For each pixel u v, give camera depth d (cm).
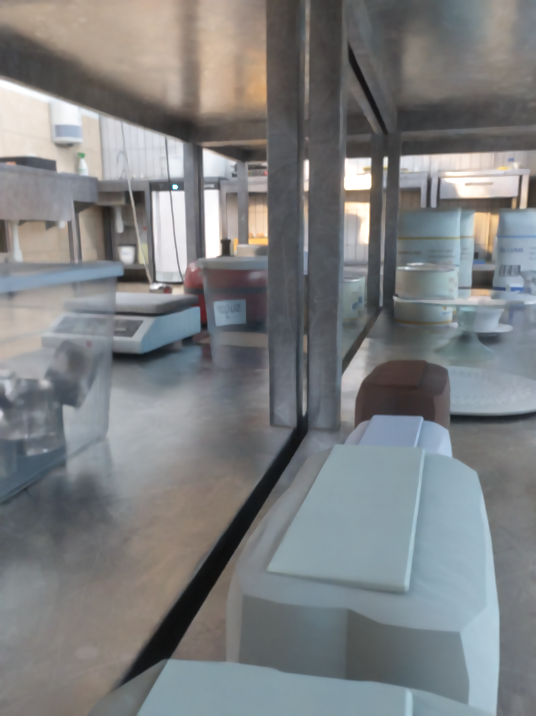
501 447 70.2
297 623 13.1
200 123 197.0
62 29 105.4
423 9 97.5
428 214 202.7
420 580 13.5
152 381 102.6
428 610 12.5
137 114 167.7
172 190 499.6
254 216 545.3
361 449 21.1
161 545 48.8
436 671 12.1
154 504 56.2
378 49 118.7
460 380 96.4
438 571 13.8
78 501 57.0
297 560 14.1
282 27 68.6
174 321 131.5
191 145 203.7
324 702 7.8
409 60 126.6
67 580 44.1
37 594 42.4
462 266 223.6
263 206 541.4
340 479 18.6
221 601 41.4
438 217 200.8
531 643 37.0
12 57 117.7
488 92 156.9
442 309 156.7
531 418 80.9
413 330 152.7
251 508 59.2
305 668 13.1
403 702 7.7
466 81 145.0
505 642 37.1
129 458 67.7
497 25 105.5
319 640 12.9
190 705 7.9
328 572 13.5
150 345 122.2
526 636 37.7
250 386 98.7
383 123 183.7
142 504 56.2
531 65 131.5
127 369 111.8
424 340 138.7
